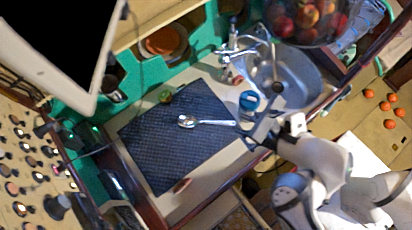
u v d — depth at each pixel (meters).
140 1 0.588
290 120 0.567
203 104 0.912
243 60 0.991
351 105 1.932
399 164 1.788
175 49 0.927
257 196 1.126
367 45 1.428
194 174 0.825
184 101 0.911
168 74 0.907
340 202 0.926
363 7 1.177
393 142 1.846
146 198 0.748
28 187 0.363
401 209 0.564
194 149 0.851
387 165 1.779
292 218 0.474
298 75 1.131
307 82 1.099
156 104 0.903
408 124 1.909
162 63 0.830
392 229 1.539
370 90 1.906
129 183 0.758
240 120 0.903
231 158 0.852
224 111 0.907
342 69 0.929
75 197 0.452
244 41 1.025
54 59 0.194
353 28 1.122
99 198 0.610
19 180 0.351
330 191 0.535
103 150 0.768
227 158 0.851
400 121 1.912
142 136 0.855
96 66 0.264
